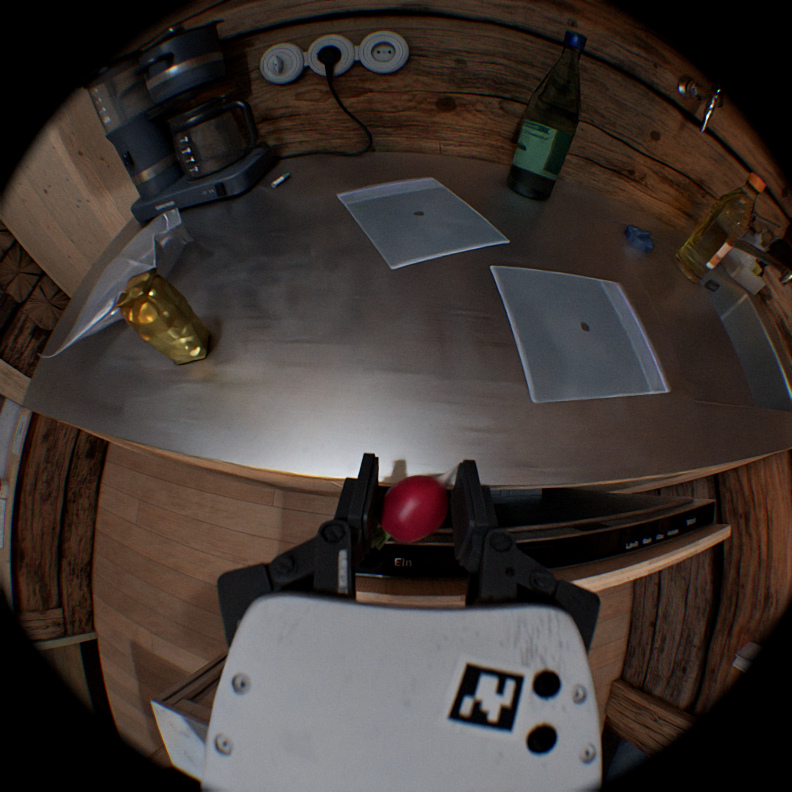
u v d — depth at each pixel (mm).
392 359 236
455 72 277
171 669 612
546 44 185
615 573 204
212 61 163
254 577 76
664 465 198
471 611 61
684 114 192
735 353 282
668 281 330
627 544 241
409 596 205
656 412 221
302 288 269
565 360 241
